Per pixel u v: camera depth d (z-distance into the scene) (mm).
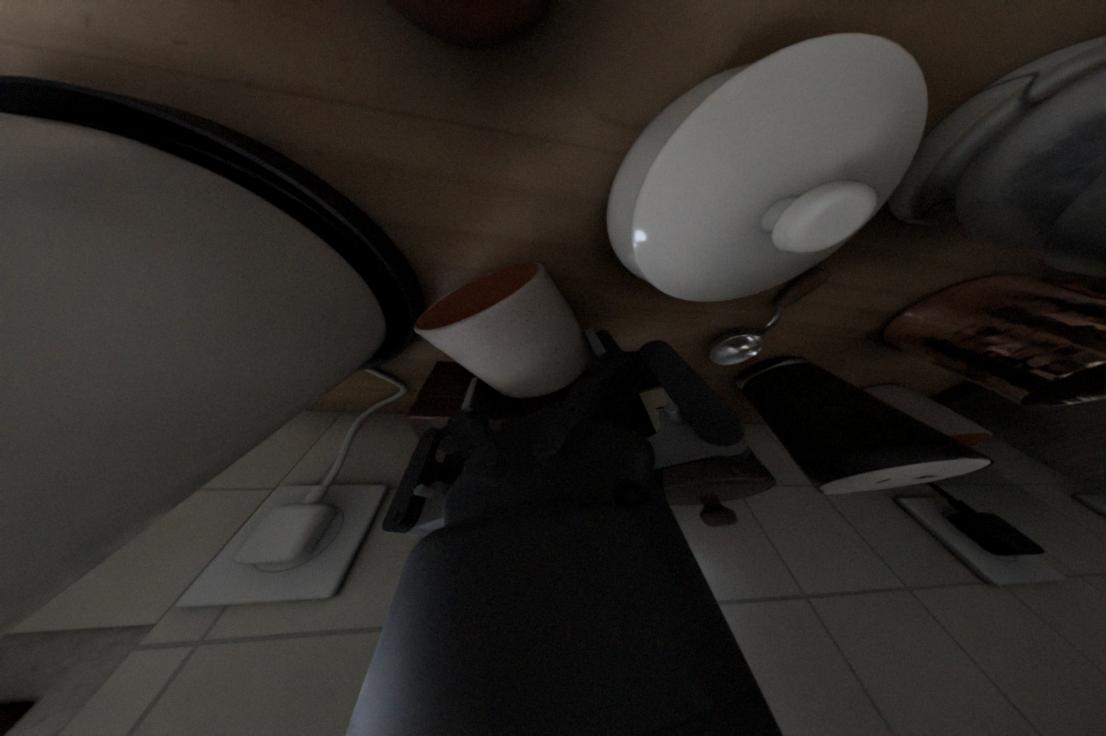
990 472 340
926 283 185
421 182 125
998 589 222
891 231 154
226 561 168
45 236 60
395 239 146
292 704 133
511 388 147
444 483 113
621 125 112
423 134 112
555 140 115
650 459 75
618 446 79
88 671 137
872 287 186
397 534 199
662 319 201
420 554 55
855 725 151
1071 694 173
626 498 67
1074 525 287
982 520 244
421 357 224
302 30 90
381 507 213
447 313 163
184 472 78
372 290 139
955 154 114
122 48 91
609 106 108
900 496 289
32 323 54
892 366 264
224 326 80
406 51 94
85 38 89
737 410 326
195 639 146
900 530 255
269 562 159
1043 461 250
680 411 79
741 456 76
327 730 128
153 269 71
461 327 108
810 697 157
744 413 333
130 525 71
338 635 153
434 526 102
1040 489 326
